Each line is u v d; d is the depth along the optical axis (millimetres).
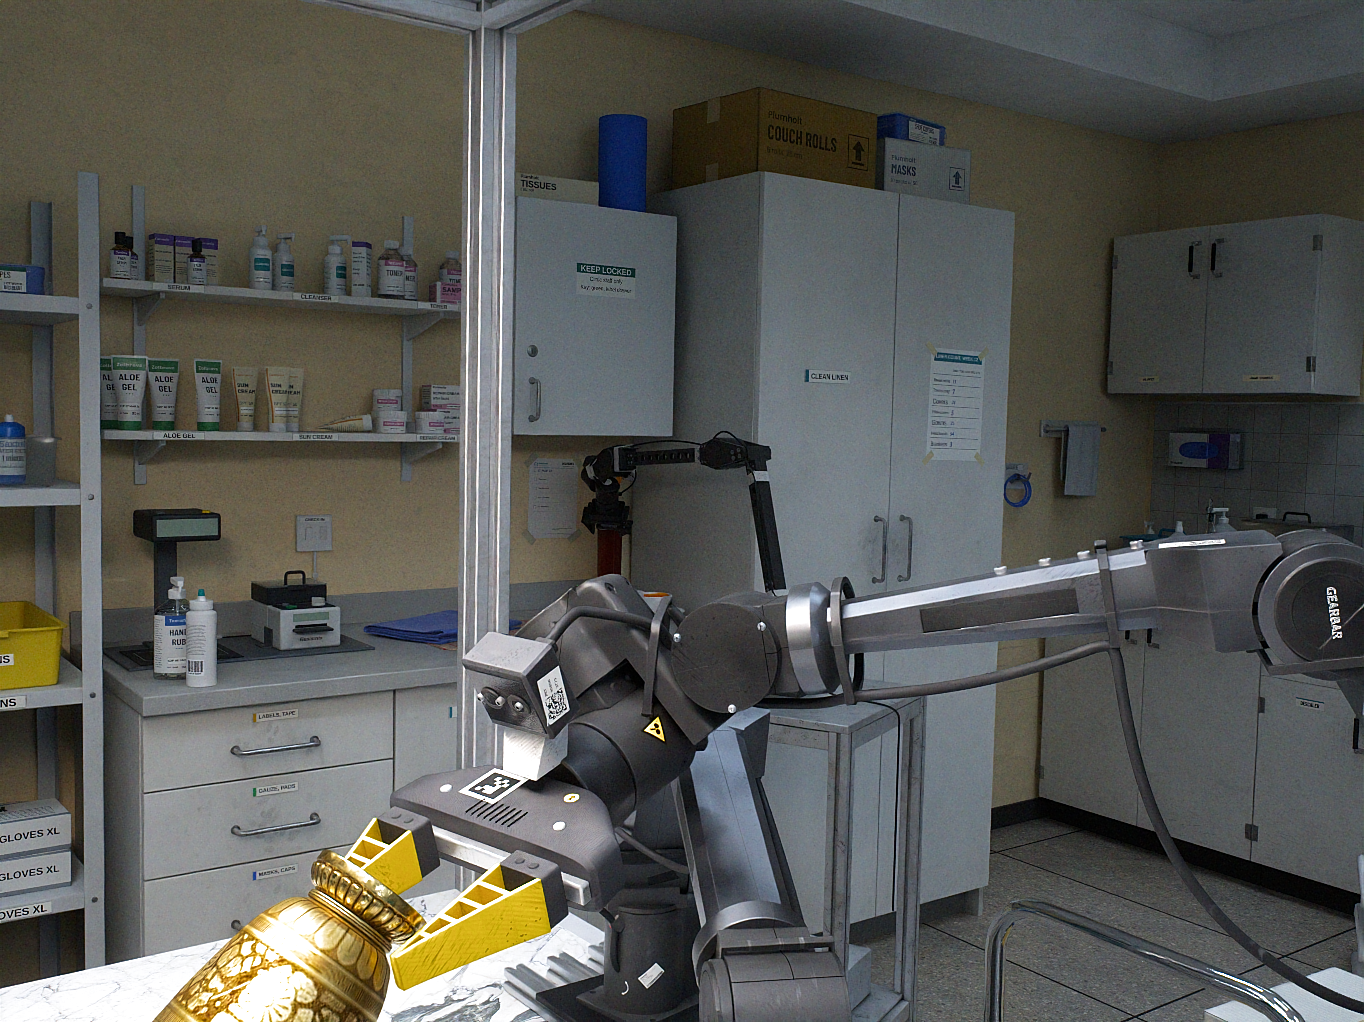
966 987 3312
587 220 3192
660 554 3511
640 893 1051
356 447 3163
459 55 3248
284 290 2937
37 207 2692
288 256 2937
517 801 626
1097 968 3446
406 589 3264
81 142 2765
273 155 3000
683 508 3422
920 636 628
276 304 2942
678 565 3445
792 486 3244
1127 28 3961
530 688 601
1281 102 4231
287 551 3082
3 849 2387
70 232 2765
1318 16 3950
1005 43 3656
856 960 2845
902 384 3439
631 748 660
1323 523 4260
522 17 1269
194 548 2958
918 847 2902
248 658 2669
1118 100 4252
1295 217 4172
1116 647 600
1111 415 4847
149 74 2834
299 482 3088
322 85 3054
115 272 2644
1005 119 4406
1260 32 4100
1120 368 4709
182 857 2402
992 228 3597
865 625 636
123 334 2839
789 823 3315
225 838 2445
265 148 2988
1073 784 4581
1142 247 4625
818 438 3282
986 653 3704
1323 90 4070
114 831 2533
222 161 2935
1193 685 4194
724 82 3722
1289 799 3943
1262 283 4267
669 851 1019
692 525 3391
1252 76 4124
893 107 4106
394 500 3229
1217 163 4728
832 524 3330
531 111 3374
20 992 1130
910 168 3565
